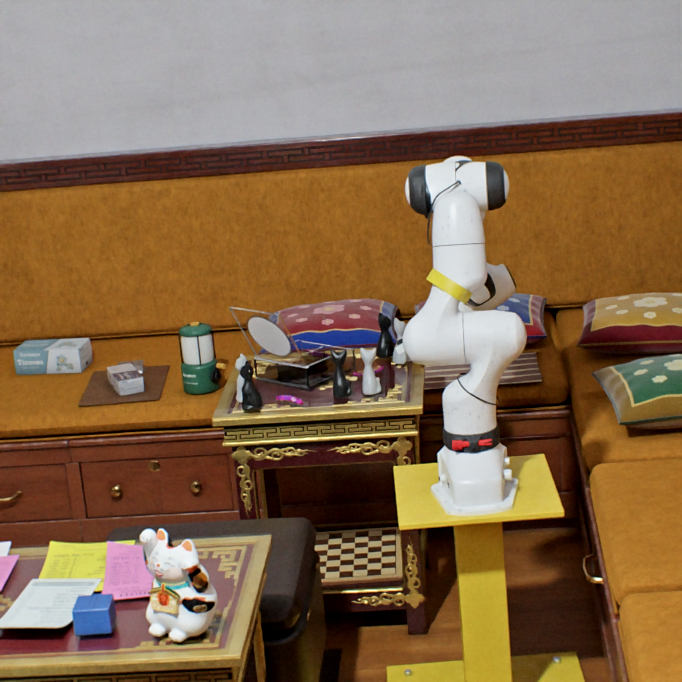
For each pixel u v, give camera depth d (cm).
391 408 390.7
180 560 276.4
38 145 522.2
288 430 396.2
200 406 457.3
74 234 517.8
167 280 519.9
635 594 320.1
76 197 514.6
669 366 412.5
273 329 404.2
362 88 510.1
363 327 480.3
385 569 417.8
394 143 504.6
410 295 515.8
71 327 526.6
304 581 351.2
